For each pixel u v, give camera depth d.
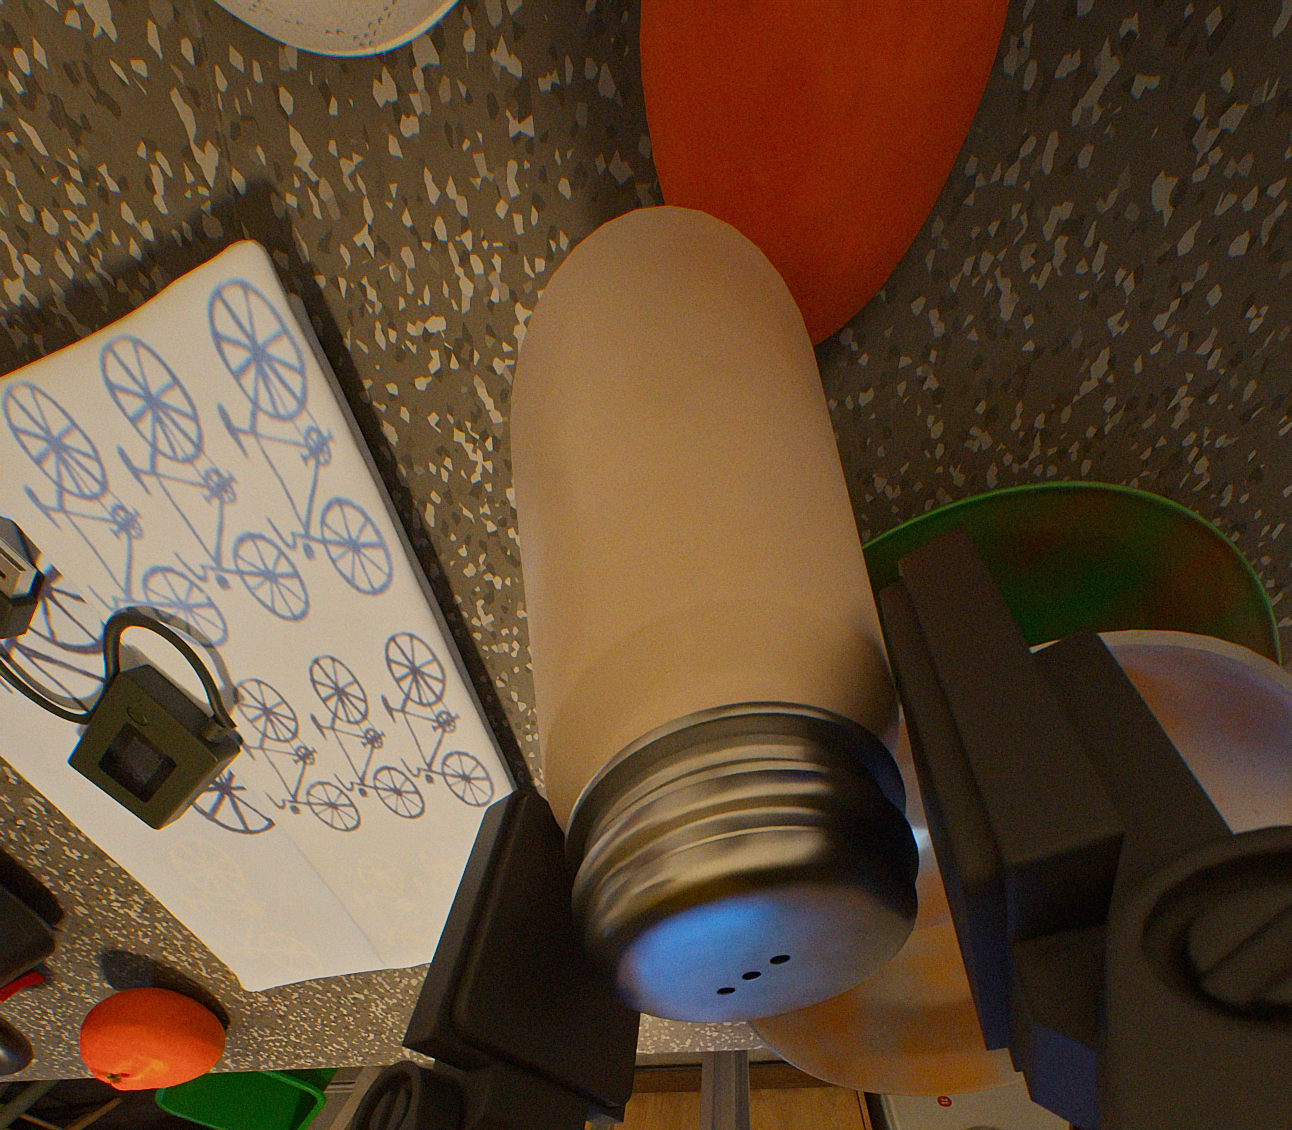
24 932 0.232
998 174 0.100
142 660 0.154
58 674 0.167
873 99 0.072
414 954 0.234
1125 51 0.091
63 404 0.116
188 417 0.118
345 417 0.120
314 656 0.154
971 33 0.071
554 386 0.065
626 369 0.057
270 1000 0.289
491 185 0.104
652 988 0.056
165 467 0.124
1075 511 0.120
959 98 0.076
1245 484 0.127
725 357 0.057
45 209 0.109
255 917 0.232
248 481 0.126
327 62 0.096
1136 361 0.115
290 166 0.104
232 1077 1.321
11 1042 0.258
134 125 0.101
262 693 0.163
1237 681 0.100
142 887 0.237
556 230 0.107
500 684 0.168
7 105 0.101
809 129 0.074
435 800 0.183
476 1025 0.052
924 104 0.074
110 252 0.112
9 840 0.223
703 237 0.065
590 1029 0.068
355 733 0.169
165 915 0.249
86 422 0.119
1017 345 0.114
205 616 0.148
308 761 0.178
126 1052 0.259
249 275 0.104
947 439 0.125
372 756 0.174
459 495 0.137
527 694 0.170
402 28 0.092
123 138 0.102
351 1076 1.776
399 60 0.095
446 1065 0.060
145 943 0.263
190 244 0.111
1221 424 0.121
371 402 0.126
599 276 0.065
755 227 0.083
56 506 0.129
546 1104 0.061
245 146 0.102
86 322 0.119
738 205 0.082
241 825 0.204
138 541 0.135
